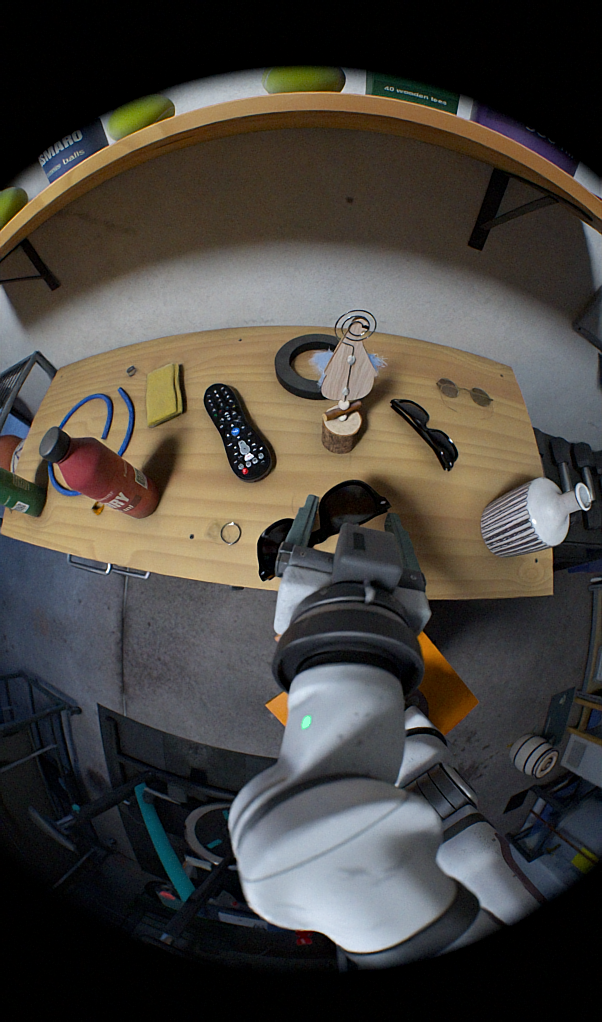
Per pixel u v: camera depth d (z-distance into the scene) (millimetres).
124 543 379
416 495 385
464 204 158
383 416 415
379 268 322
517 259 210
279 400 426
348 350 243
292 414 419
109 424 427
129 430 416
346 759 66
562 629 1109
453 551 365
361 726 73
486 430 409
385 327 453
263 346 458
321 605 119
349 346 238
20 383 391
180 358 462
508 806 804
